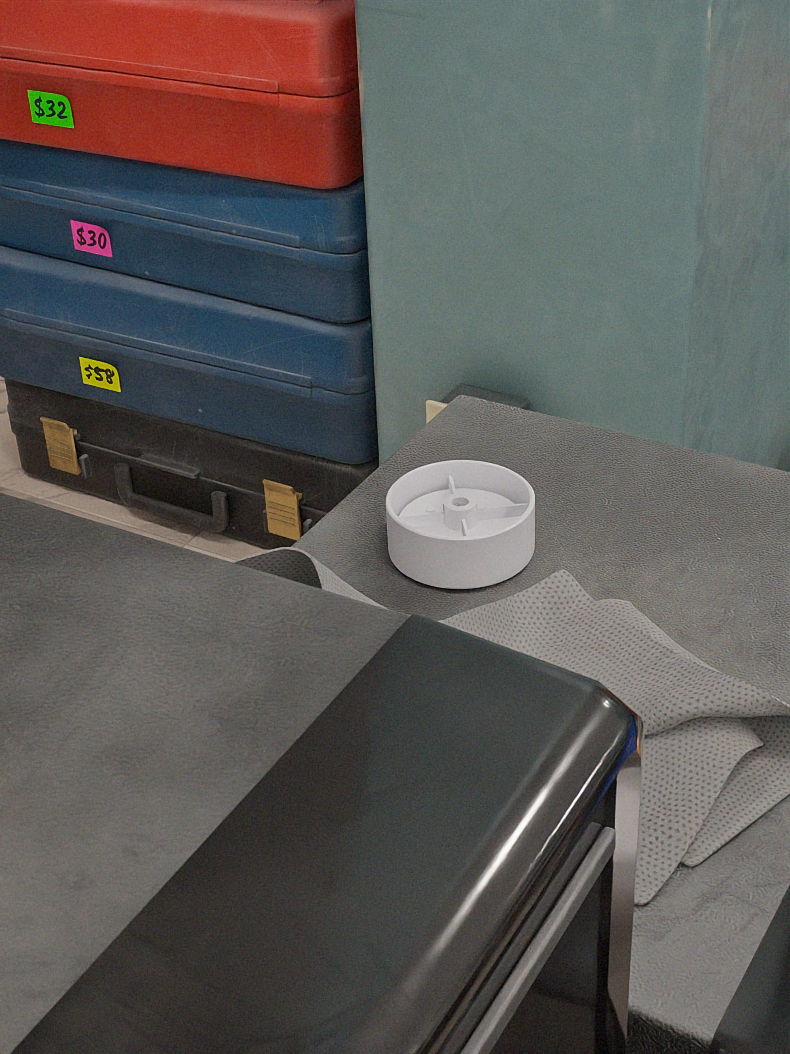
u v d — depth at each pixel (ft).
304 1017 0.845
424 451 2.314
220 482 4.943
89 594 1.187
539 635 1.855
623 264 3.588
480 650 1.104
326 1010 0.848
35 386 5.187
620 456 2.279
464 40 3.517
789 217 4.088
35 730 1.058
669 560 2.056
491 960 0.907
